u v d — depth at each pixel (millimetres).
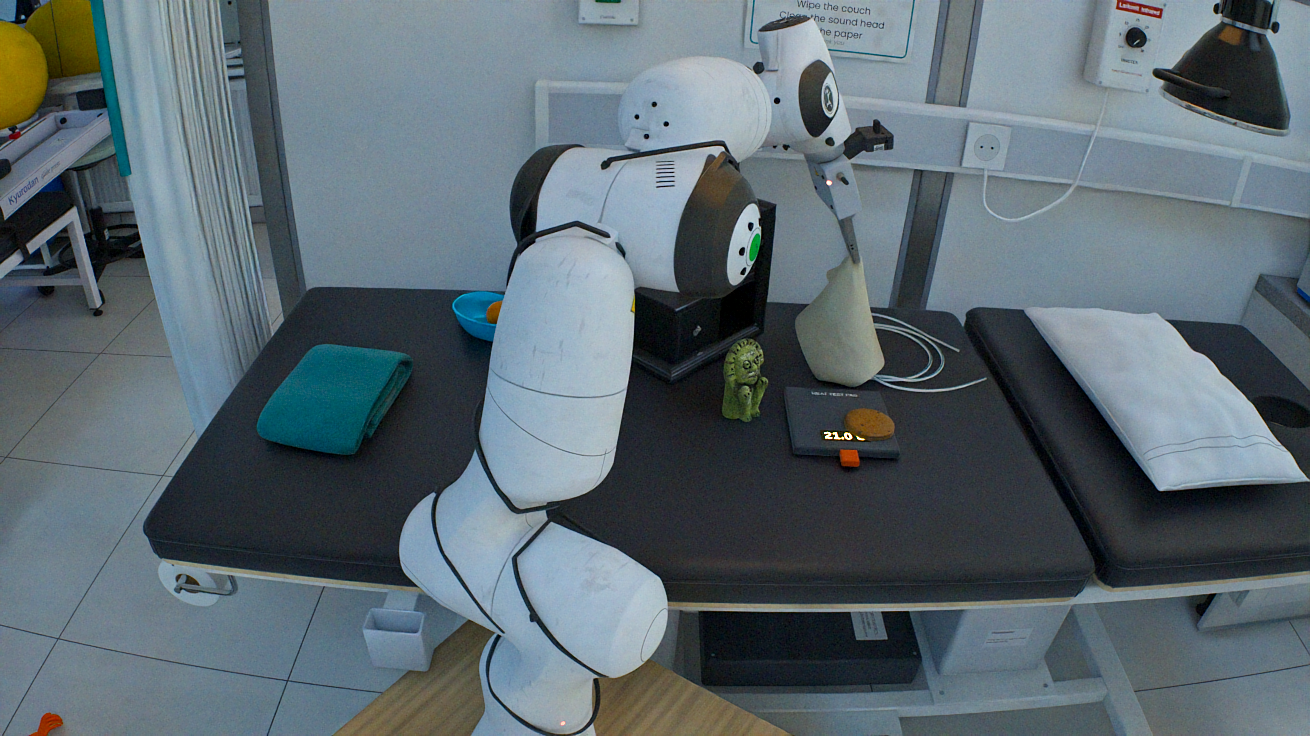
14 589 1636
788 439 1147
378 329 1364
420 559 692
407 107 1429
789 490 1052
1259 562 935
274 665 1568
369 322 1384
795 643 1424
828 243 1557
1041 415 1191
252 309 1513
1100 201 1486
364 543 940
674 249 628
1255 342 1421
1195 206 1478
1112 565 942
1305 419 1228
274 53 1371
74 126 2898
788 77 935
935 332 1422
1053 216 1508
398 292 1480
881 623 1463
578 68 1391
